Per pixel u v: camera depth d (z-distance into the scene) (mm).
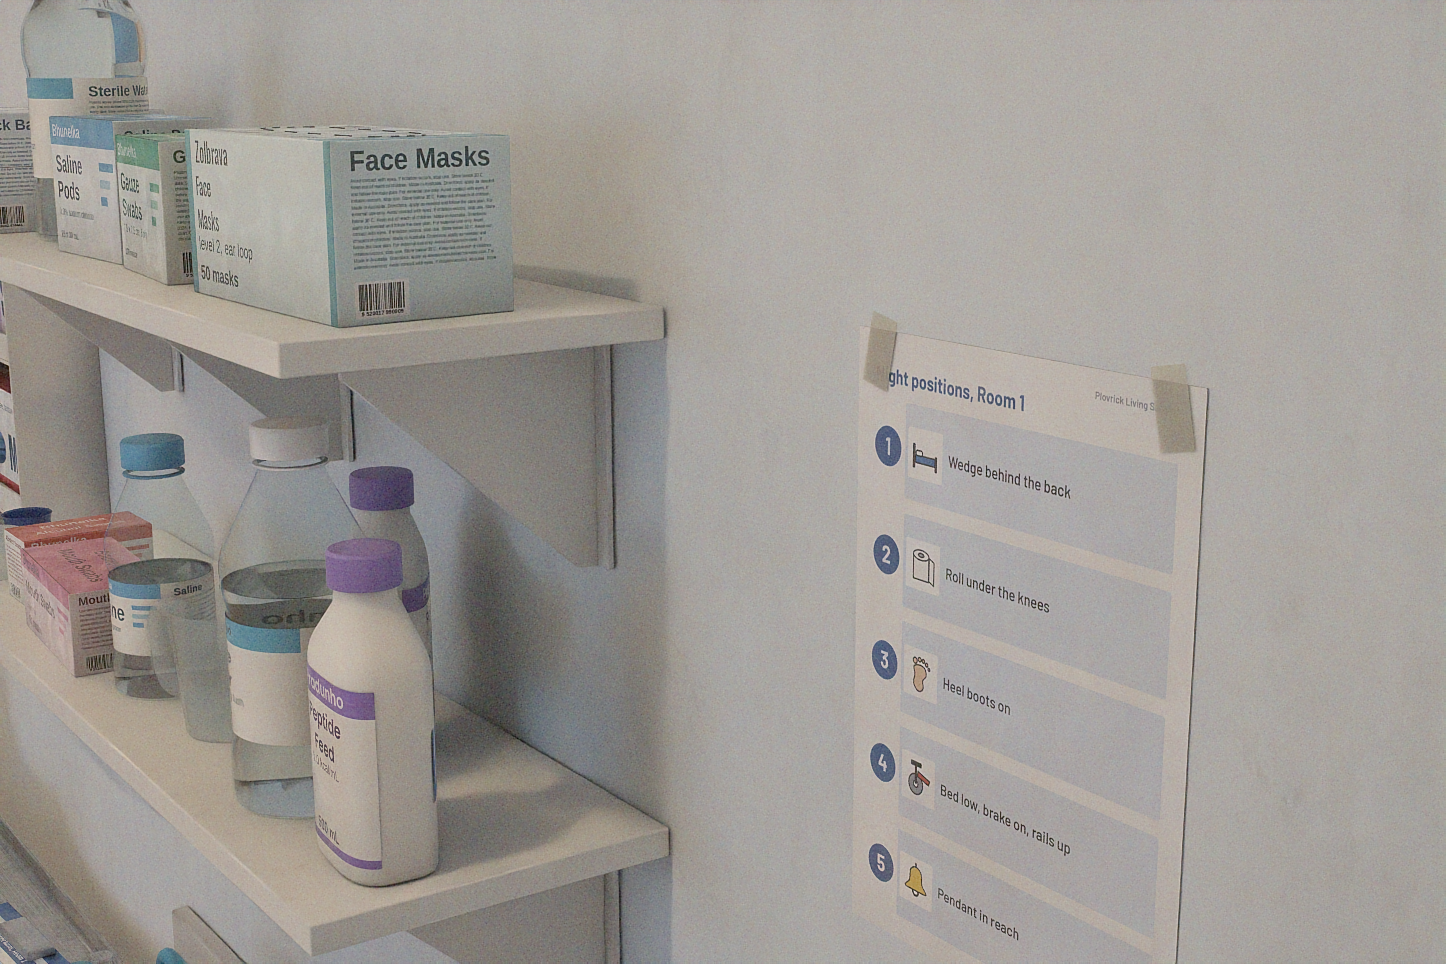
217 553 1671
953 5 817
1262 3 685
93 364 1877
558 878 1057
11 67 2003
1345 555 686
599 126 1063
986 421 832
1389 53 644
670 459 1047
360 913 989
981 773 865
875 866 940
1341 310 674
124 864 2042
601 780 1158
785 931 1015
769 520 978
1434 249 640
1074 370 784
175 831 1877
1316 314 683
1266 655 722
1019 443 817
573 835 1084
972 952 887
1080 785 813
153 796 1165
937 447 861
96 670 1365
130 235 1192
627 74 1033
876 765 929
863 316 894
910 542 886
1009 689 843
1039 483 810
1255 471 715
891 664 909
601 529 1107
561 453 1087
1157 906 785
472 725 1261
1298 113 678
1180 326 736
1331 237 673
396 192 956
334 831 1028
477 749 1218
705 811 1065
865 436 903
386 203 953
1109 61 748
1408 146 643
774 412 962
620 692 1125
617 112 1046
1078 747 811
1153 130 734
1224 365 721
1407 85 640
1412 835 678
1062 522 802
